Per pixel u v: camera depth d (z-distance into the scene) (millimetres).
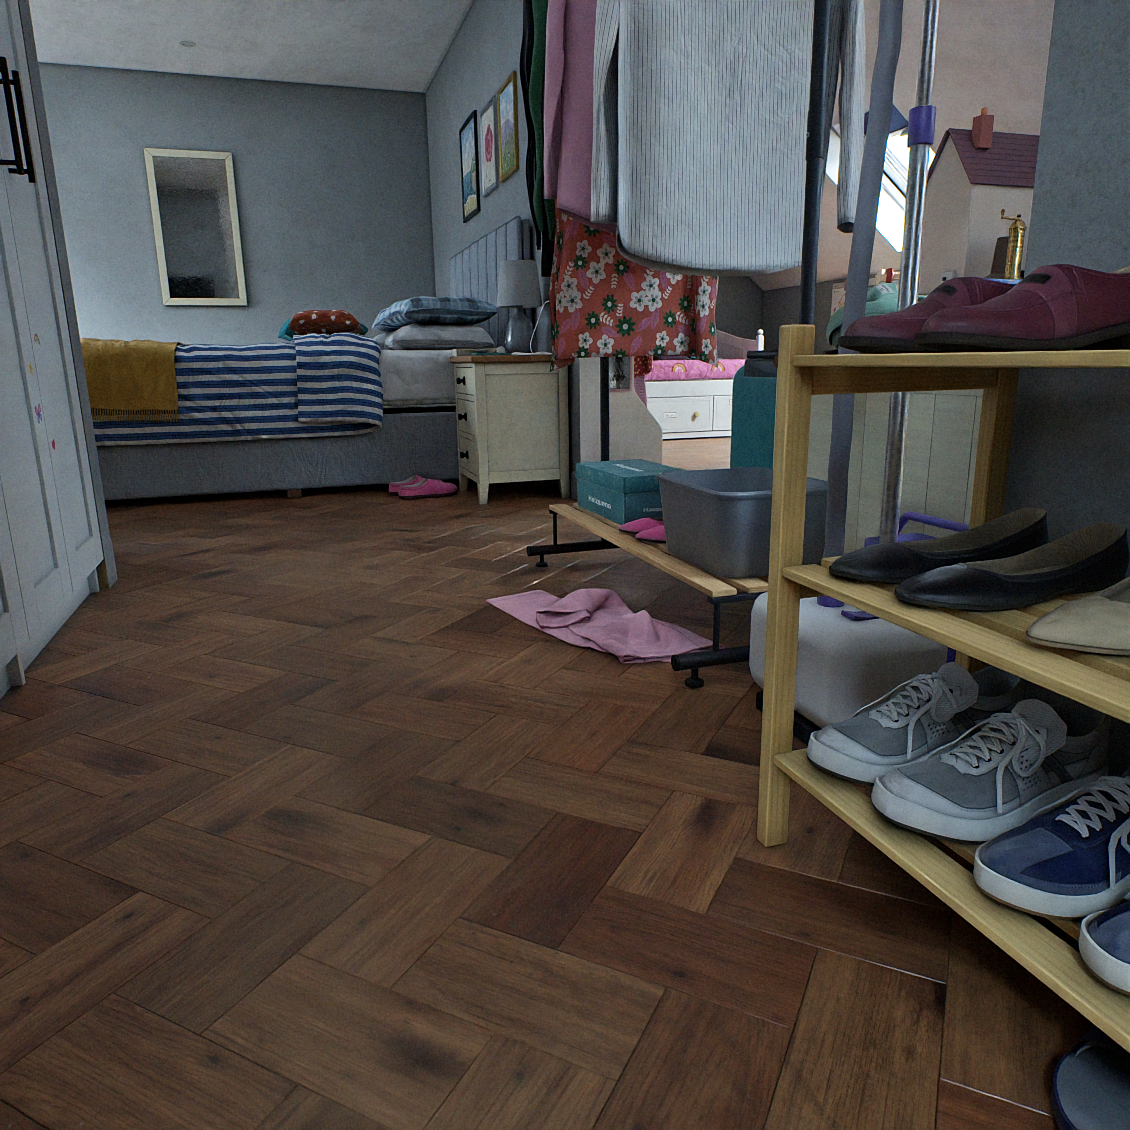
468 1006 744
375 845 995
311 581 2205
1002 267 3212
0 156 1603
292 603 2006
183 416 3365
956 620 705
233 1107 647
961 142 3359
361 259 5826
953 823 758
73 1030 725
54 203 1980
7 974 793
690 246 1529
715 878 921
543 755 1214
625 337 2019
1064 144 872
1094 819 689
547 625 1772
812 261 1342
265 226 5594
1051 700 950
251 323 5700
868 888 899
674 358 6448
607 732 1285
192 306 5566
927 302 794
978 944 811
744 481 1783
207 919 867
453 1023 725
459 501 3423
